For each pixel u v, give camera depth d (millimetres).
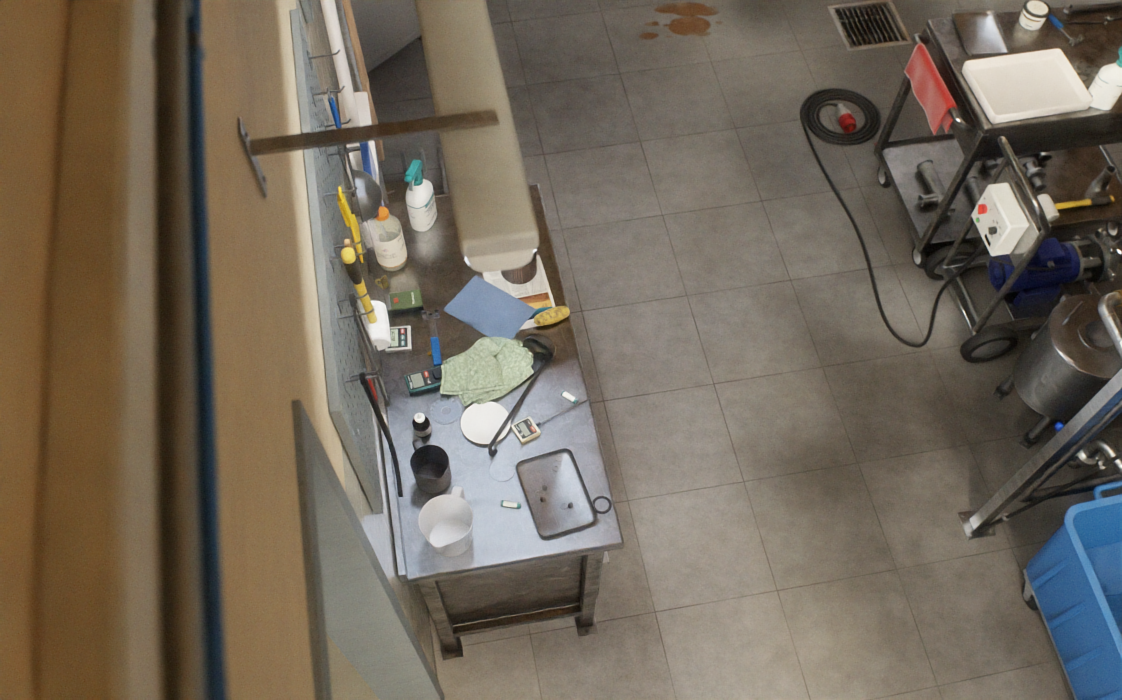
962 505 3633
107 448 572
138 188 694
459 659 3360
